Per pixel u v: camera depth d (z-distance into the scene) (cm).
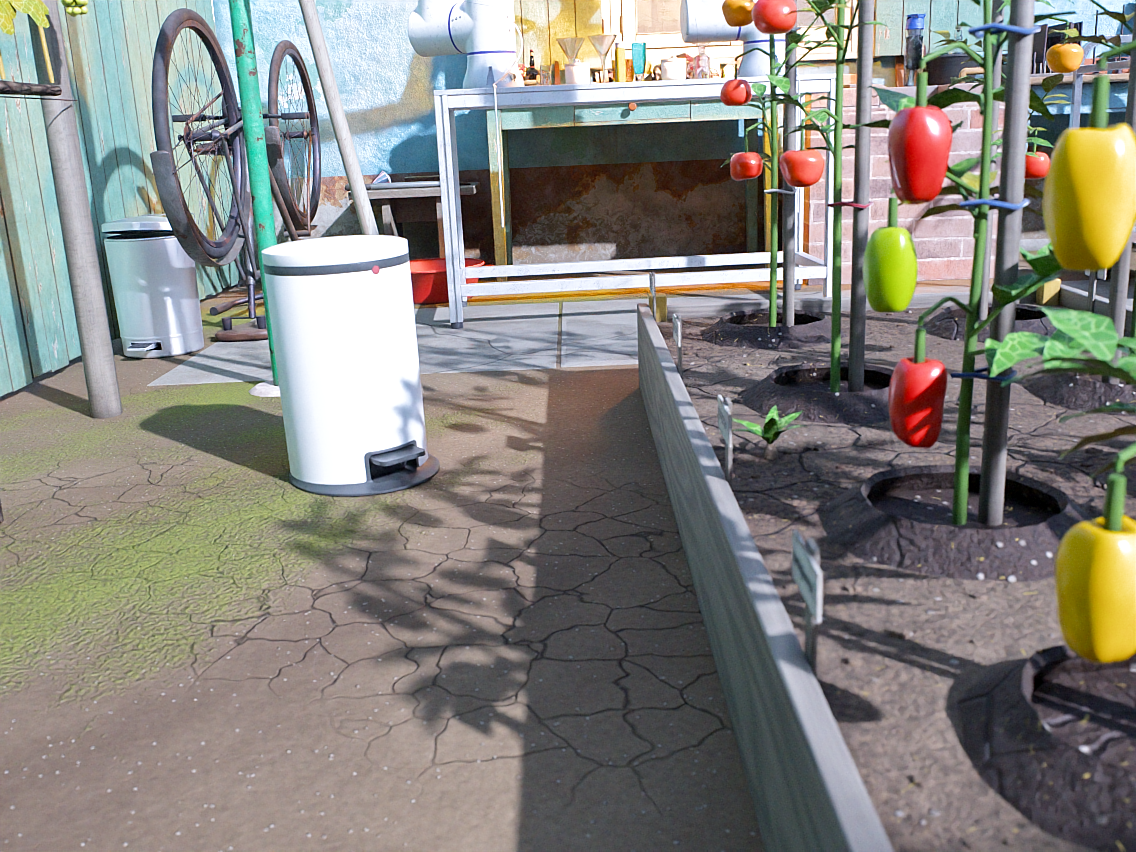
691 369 201.0
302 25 450.8
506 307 385.2
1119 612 65.2
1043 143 196.7
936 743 78.9
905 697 85.3
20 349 282.2
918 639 94.6
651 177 467.7
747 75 349.1
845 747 72.9
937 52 102.6
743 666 102.9
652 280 232.0
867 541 113.3
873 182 394.8
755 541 118.2
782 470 141.5
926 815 70.9
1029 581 105.1
